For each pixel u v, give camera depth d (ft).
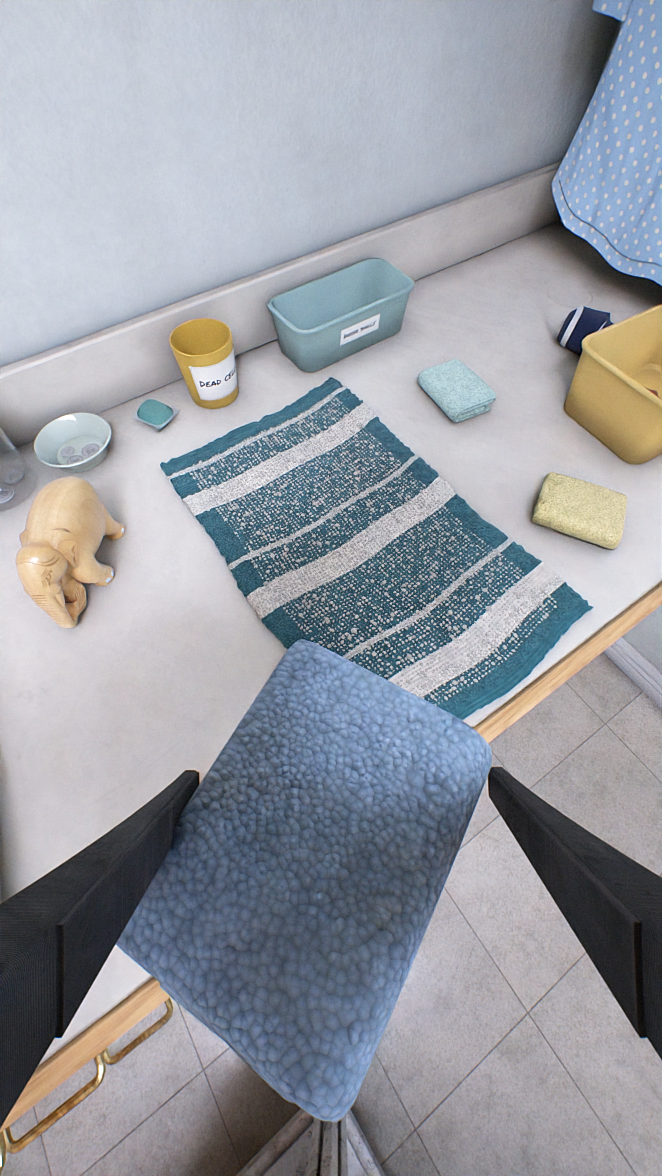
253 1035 0.352
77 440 2.150
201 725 1.529
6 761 1.483
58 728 1.531
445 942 3.613
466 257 2.873
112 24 1.462
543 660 1.621
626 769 4.204
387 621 1.680
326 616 1.700
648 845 3.912
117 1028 1.165
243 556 1.825
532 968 3.529
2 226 1.647
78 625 1.712
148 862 0.373
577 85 2.541
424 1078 3.245
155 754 1.487
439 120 2.252
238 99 1.767
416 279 2.775
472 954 3.575
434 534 1.864
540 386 2.316
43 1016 0.246
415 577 1.779
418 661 1.611
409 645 1.641
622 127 2.109
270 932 0.383
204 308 2.185
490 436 2.153
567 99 2.567
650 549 1.839
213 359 2.038
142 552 1.865
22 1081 0.230
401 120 2.153
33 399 2.045
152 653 1.654
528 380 2.339
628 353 2.207
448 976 3.513
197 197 1.916
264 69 1.747
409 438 2.154
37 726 1.535
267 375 2.386
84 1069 3.291
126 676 1.614
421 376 2.253
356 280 2.491
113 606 1.748
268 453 2.095
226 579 1.799
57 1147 3.108
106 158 1.675
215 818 0.429
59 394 2.091
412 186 2.415
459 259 2.853
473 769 0.455
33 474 2.078
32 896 0.281
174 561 1.842
